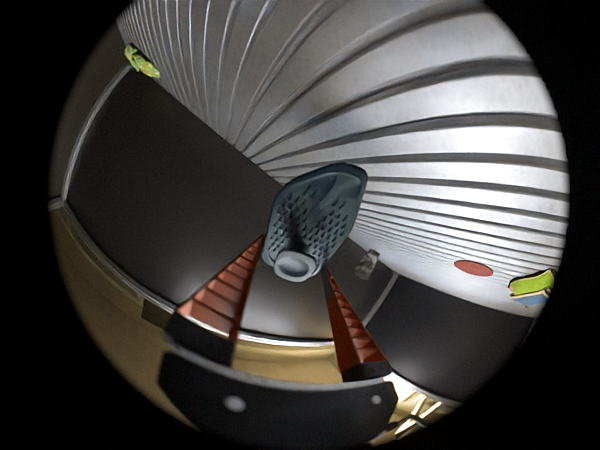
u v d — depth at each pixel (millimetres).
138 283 310
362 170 123
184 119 387
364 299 894
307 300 673
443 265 305
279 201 140
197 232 443
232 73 150
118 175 278
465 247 177
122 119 254
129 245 307
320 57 90
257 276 552
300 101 148
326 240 151
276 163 382
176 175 398
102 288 381
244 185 510
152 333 595
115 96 206
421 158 123
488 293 238
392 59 65
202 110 329
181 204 413
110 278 382
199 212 444
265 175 541
